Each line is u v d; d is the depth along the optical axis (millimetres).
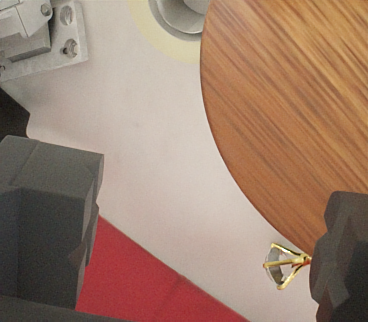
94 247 346
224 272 350
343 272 80
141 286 342
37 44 304
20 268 79
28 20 288
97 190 88
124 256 351
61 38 301
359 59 116
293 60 122
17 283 80
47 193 76
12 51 315
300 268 306
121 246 355
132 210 357
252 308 355
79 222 77
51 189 76
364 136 123
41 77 337
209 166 316
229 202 322
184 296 349
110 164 346
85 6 301
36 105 349
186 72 295
